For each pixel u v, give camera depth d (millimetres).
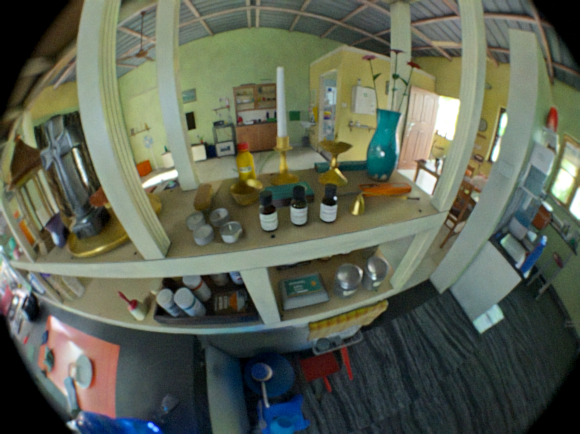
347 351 1034
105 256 226
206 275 611
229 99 3979
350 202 383
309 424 580
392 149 401
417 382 721
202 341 493
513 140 497
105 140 117
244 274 311
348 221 330
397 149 408
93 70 57
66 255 190
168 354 374
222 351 763
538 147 374
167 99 289
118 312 397
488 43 749
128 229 195
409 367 840
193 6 1207
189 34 2226
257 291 354
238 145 391
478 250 953
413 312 1218
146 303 471
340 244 320
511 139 511
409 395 655
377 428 503
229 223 307
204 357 460
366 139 3355
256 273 316
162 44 198
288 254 303
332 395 768
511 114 444
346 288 509
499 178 682
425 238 411
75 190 201
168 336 429
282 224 324
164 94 279
